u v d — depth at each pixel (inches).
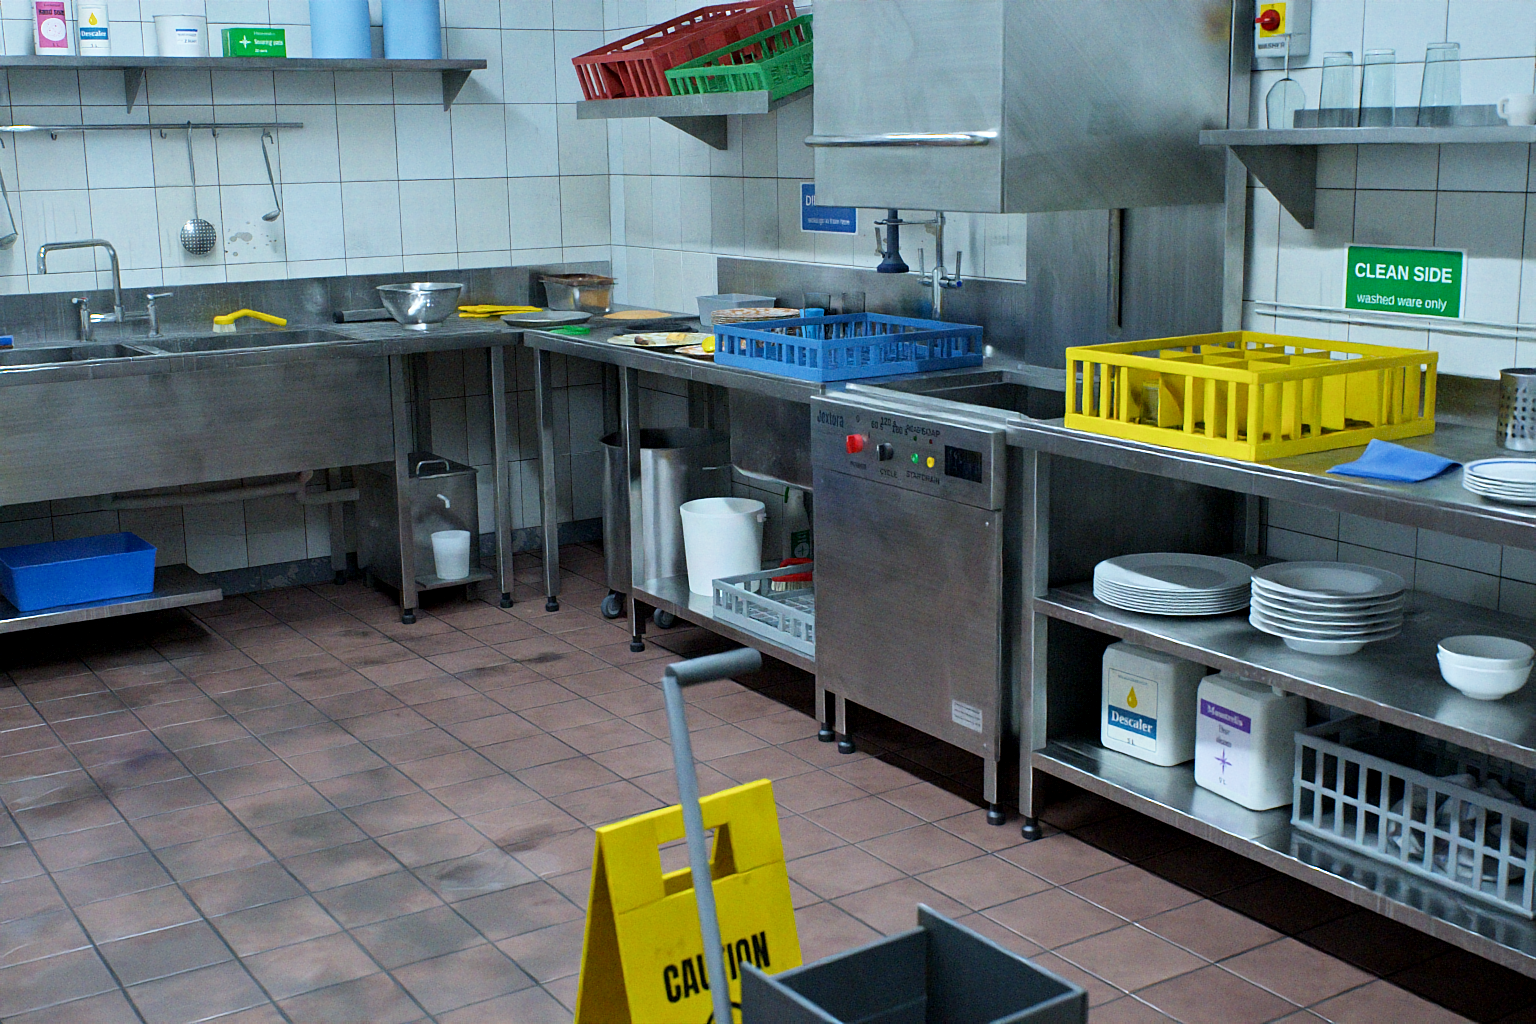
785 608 178.06
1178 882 140.33
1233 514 160.10
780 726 178.72
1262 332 157.00
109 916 137.16
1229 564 144.44
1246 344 150.61
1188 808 134.18
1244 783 133.60
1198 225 156.40
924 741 173.67
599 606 225.84
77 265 217.30
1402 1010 119.37
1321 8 147.47
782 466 179.29
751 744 173.59
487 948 130.68
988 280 186.36
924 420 150.54
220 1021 120.47
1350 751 124.55
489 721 181.73
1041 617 145.42
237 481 232.25
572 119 249.65
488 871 144.46
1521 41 132.72
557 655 204.58
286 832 153.30
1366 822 128.86
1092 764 143.82
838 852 147.13
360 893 140.61
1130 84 145.37
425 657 204.66
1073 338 171.57
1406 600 141.79
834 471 163.67
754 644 182.43
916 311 196.82
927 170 147.07
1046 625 145.87
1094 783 141.24
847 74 154.69
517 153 246.01
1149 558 147.07
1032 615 145.06
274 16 225.25
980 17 139.22
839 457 161.81
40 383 190.33
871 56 151.51
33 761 172.05
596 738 176.05
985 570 146.92
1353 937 130.24
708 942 80.23
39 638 215.13
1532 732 110.59
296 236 231.26
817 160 160.05
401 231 238.89
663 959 92.12
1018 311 182.57
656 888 92.26
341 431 209.39
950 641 152.08
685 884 96.52
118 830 154.37
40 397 190.68
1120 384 137.42
